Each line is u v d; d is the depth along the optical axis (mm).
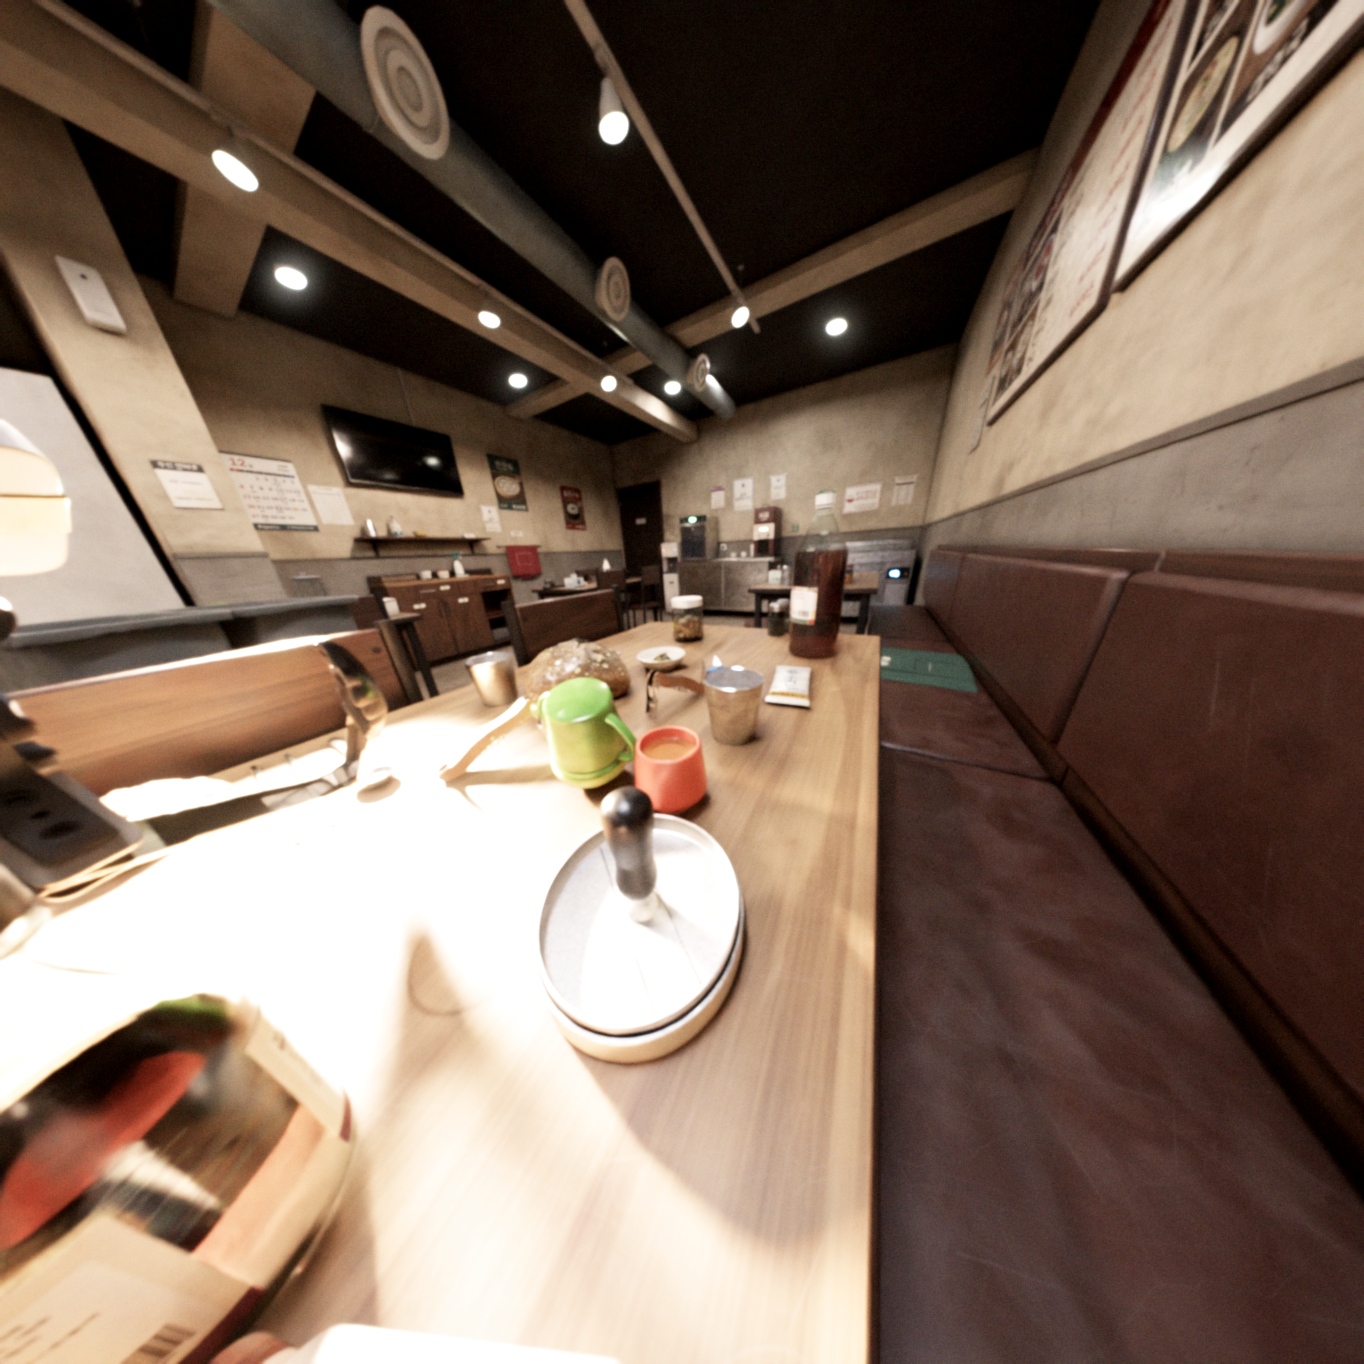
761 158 1558
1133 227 746
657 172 1587
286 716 455
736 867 229
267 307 2206
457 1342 78
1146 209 711
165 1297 78
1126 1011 337
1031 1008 343
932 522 3073
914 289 2439
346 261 1653
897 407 3472
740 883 218
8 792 106
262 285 2039
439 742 419
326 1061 148
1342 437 363
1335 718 269
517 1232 108
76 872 112
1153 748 425
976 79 1332
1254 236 495
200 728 393
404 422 3048
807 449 4000
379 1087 140
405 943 194
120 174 1438
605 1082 138
